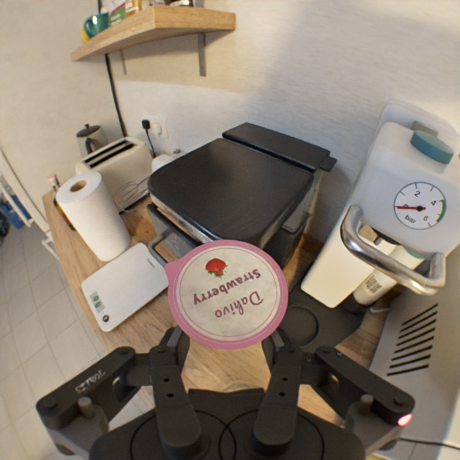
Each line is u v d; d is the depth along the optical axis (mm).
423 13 142
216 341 85
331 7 224
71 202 353
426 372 145
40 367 725
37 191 713
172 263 117
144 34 285
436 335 176
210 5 343
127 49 621
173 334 105
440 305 207
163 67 555
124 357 72
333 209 445
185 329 88
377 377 53
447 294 204
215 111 525
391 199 107
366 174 115
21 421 380
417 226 100
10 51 366
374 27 204
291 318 389
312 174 281
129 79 723
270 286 110
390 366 231
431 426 73
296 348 89
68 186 395
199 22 282
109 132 921
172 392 51
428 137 106
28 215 1664
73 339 947
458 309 161
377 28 202
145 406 730
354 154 348
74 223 394
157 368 64
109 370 60
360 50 241
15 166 583
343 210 269
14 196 1463
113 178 565
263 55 353
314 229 516
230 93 461
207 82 485
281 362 77
